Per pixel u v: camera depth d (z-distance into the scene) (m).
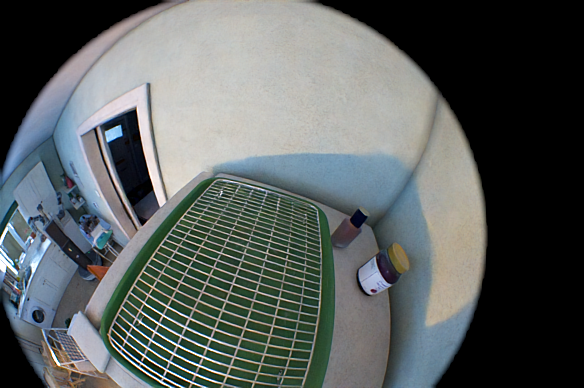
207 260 0.220
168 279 0.191
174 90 0.246
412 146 0.125
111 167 0.819
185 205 0.279
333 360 0.128
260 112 0.268
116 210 1.116
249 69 0.178
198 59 0.161
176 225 0.232
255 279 0.208
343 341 0.146
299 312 0.158
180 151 0.422
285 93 0.209
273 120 0.275
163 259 0.211
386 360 0.097
